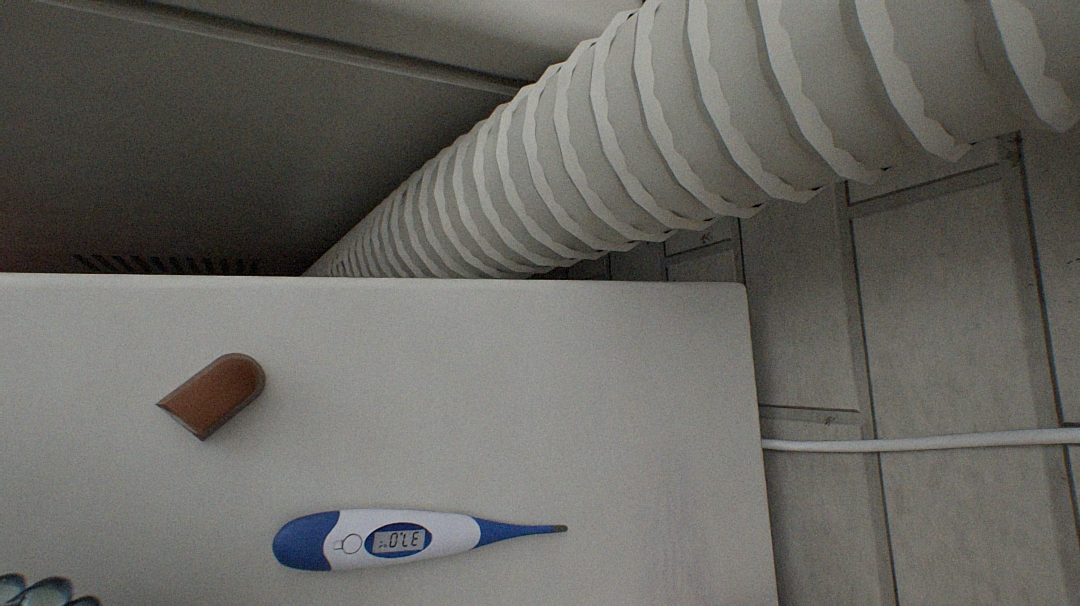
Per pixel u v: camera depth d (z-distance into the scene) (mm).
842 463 307
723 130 182
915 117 151
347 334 221
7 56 278
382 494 221
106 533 179
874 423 291
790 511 337
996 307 244
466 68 315
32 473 173
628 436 281
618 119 212
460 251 337
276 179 471
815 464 321
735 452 315
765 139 179
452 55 298
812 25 152
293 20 260
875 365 290
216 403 183
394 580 219
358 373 221
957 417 258
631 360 287
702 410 306
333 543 196
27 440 173
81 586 175
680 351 304
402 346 231
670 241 428
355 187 504
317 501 209
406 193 390
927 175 267
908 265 275
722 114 180
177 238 648
